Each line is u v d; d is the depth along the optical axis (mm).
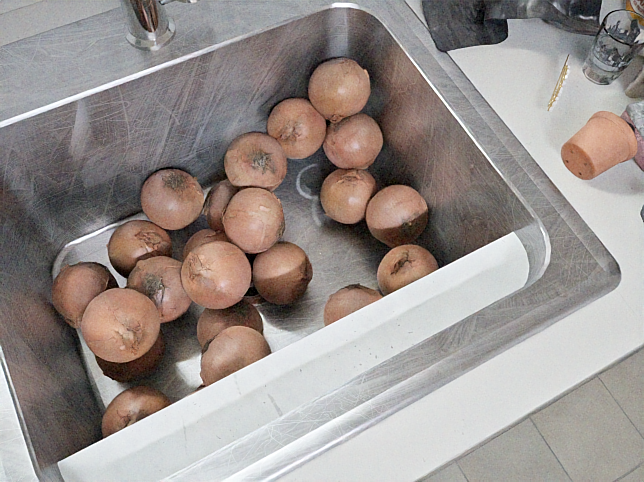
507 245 595
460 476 1319
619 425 1380
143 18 605
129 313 593
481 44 654
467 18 665
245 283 651
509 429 1368
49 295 709
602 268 541
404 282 699
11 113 593
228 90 702
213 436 505
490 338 507
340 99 703
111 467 492
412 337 550
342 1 678
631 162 597
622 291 534
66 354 662
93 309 592
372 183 761
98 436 633
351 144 736
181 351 719
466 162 629
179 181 723
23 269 658
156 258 679
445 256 753
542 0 620
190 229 792
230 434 506
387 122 751
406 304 564
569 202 570
